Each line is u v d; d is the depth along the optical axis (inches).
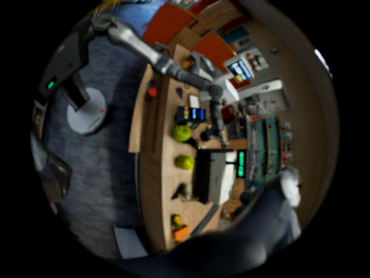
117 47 39.63
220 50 57.96
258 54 90.32
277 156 57.67
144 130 25.92
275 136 62.19
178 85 24.87
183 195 19.56
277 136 60.53
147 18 53.81
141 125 25.50
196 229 21.65
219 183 19.68
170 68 16.52
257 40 65.93
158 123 27.19
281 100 145.82
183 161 19.39
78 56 4.72
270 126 67.18
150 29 38.21
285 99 136.32
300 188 27.81
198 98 29.06
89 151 30.83
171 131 21.86
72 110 20.11
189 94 26.65
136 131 24.39
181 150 22.95
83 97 21.34
